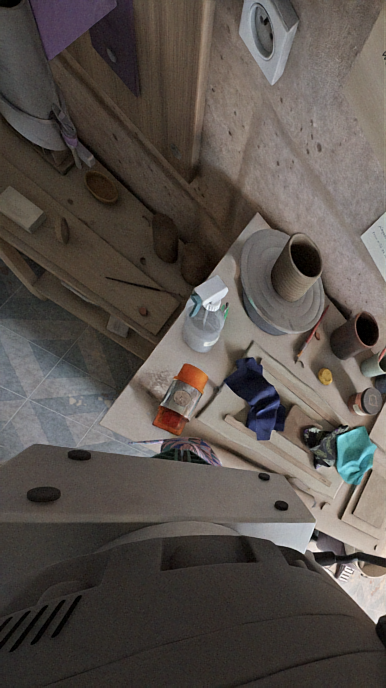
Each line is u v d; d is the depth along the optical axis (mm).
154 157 654
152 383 548
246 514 90
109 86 523
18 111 381
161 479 92
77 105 624
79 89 591
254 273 543
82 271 708
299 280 516
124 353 1172
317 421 797
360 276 691
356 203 546
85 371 1105
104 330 1038
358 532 950
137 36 438
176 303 838
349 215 573
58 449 88
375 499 956
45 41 359
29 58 338
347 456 857
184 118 514
